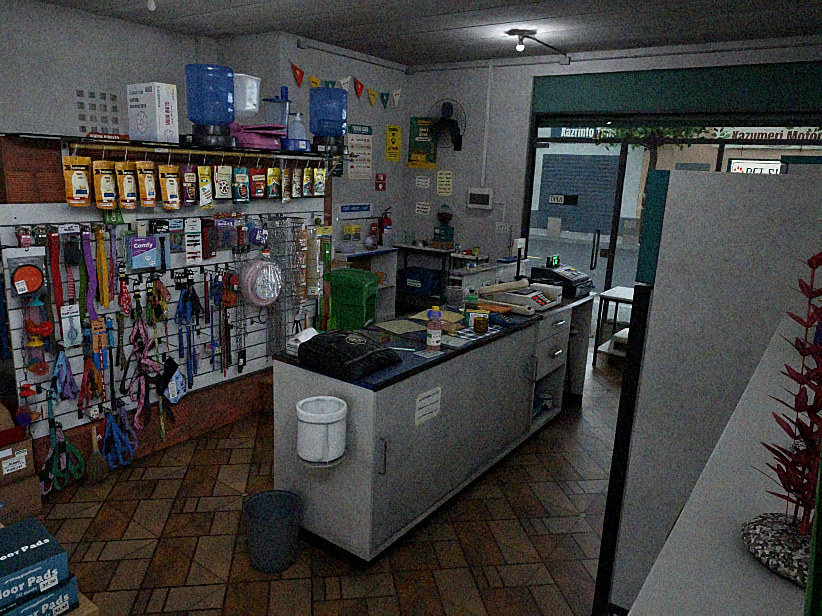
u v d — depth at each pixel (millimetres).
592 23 4856
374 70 6771
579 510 3273
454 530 3042
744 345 1328
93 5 4975
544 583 2677
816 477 257
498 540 2975
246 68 5956
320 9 4787
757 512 317
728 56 5284
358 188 6886
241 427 4111
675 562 273
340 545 2707
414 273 7195
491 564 2791
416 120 7280
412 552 2854
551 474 3652
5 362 3405
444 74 6959
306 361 2598
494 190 6816
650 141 5817
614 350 5749
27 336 2929
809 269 1235
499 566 2780
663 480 1482
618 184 6058
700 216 1339
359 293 5284
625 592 1589
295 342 2721
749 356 1326
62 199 3029
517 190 6657
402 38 5730
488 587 2636
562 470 3707
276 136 3838
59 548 1308
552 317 3909
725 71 5354
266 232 3893
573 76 6144
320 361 2550
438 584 2641
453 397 3004
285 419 2792
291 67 5802
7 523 2892
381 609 2478
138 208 3320
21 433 2880
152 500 3192
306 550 2834
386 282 7104
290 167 4221
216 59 6179
